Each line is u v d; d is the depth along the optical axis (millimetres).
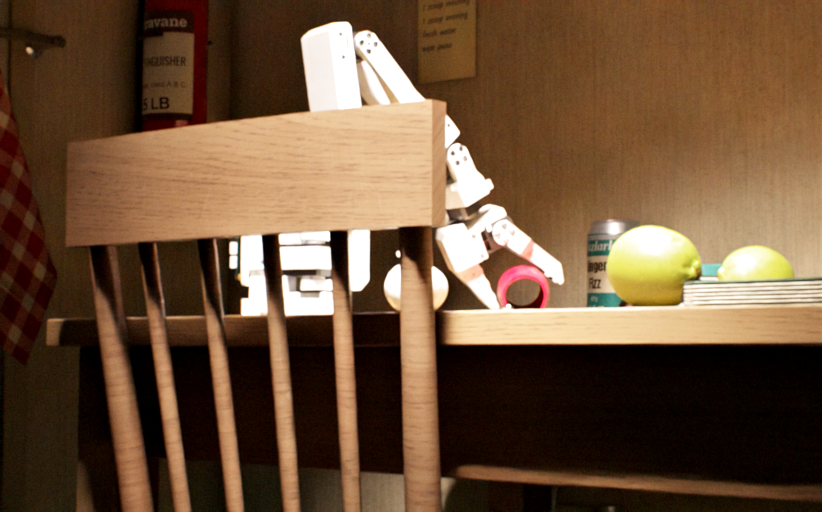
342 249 1305
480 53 2211
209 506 2476
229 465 1404
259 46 2499
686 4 2001
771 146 1915
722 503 1934
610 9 2075
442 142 1255
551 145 2125
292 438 1362
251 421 1479
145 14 2374
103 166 1476
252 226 1344
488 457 1298
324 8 2411
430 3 2271
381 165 1269
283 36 2466
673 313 1145
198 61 2364
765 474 1137
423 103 1250
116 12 2387
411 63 2293
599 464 1229
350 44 1526
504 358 1293
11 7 2253
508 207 2167
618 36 2065
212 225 1373
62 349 2297
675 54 2008
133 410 1496
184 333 1484
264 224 1336
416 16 2291
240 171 1356
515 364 1285
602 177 2070
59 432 2288
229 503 1406
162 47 2348
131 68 2402
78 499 1609
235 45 2535
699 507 1954
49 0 2304
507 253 2164
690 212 1983
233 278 2512
